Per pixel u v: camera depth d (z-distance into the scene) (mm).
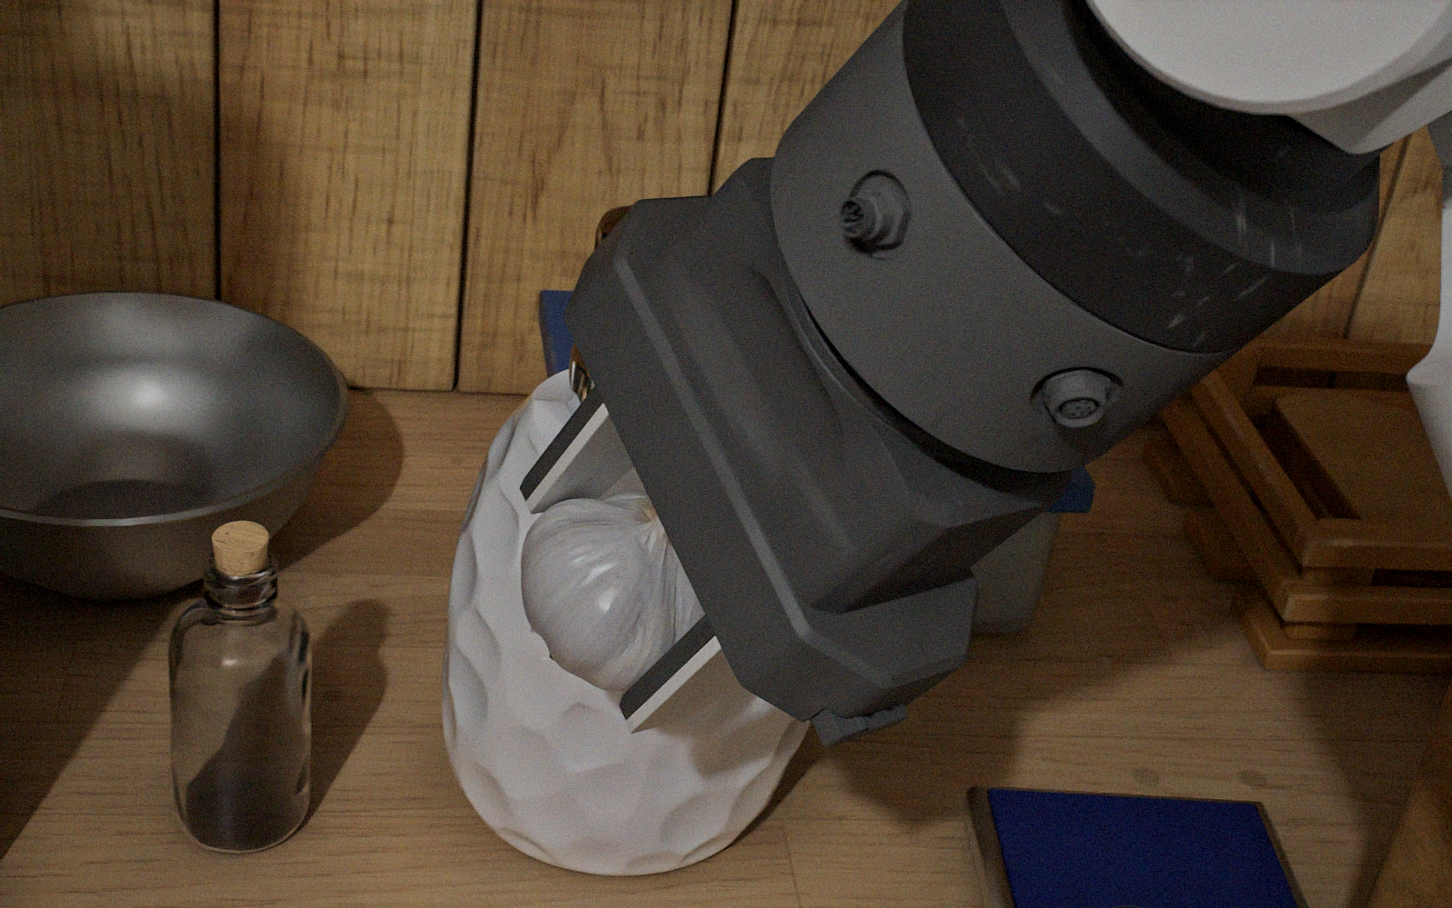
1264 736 690
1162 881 598
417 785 614
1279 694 713
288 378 726
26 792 590
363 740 629
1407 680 730
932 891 602
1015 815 616
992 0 317
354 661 662
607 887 586
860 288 343
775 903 589
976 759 659
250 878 571
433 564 716
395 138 763
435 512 745
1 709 620
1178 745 679
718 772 572
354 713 639
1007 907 583
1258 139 310
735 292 393
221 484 728
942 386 344
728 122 777
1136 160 307
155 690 637
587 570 455
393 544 724
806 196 352
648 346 411
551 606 458
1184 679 713
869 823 625
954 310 334
